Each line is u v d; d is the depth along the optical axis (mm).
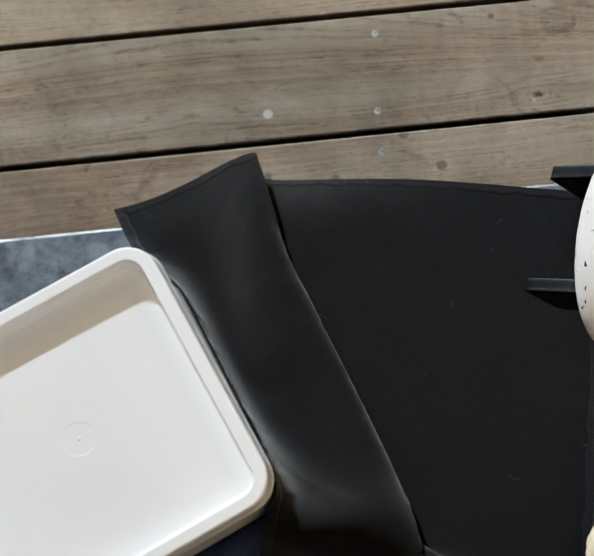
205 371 516
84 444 517
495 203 606
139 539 511
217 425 520
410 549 565
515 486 581
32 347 524
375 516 560
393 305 596
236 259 593
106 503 513
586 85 1548
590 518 579
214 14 1554
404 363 591
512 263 601
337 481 566
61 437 517
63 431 517
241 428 512
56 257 598
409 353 592
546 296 412
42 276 597
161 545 503
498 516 578
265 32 1551
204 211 602
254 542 576
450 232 603
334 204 606
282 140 1532
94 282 527
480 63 1550
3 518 511
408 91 1541
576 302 411
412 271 599
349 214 604
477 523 578
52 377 522
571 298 407
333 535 551
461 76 1546
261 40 1549
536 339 594
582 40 1558
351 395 579
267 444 555
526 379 591
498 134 1534
